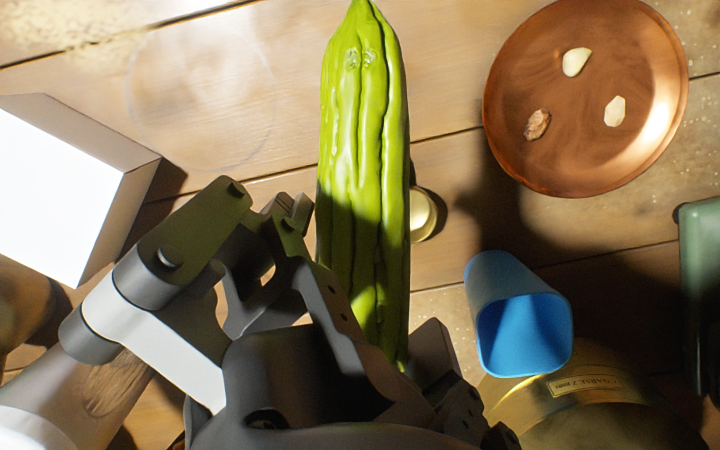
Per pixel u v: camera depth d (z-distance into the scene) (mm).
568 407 309
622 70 355
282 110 375
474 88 366
